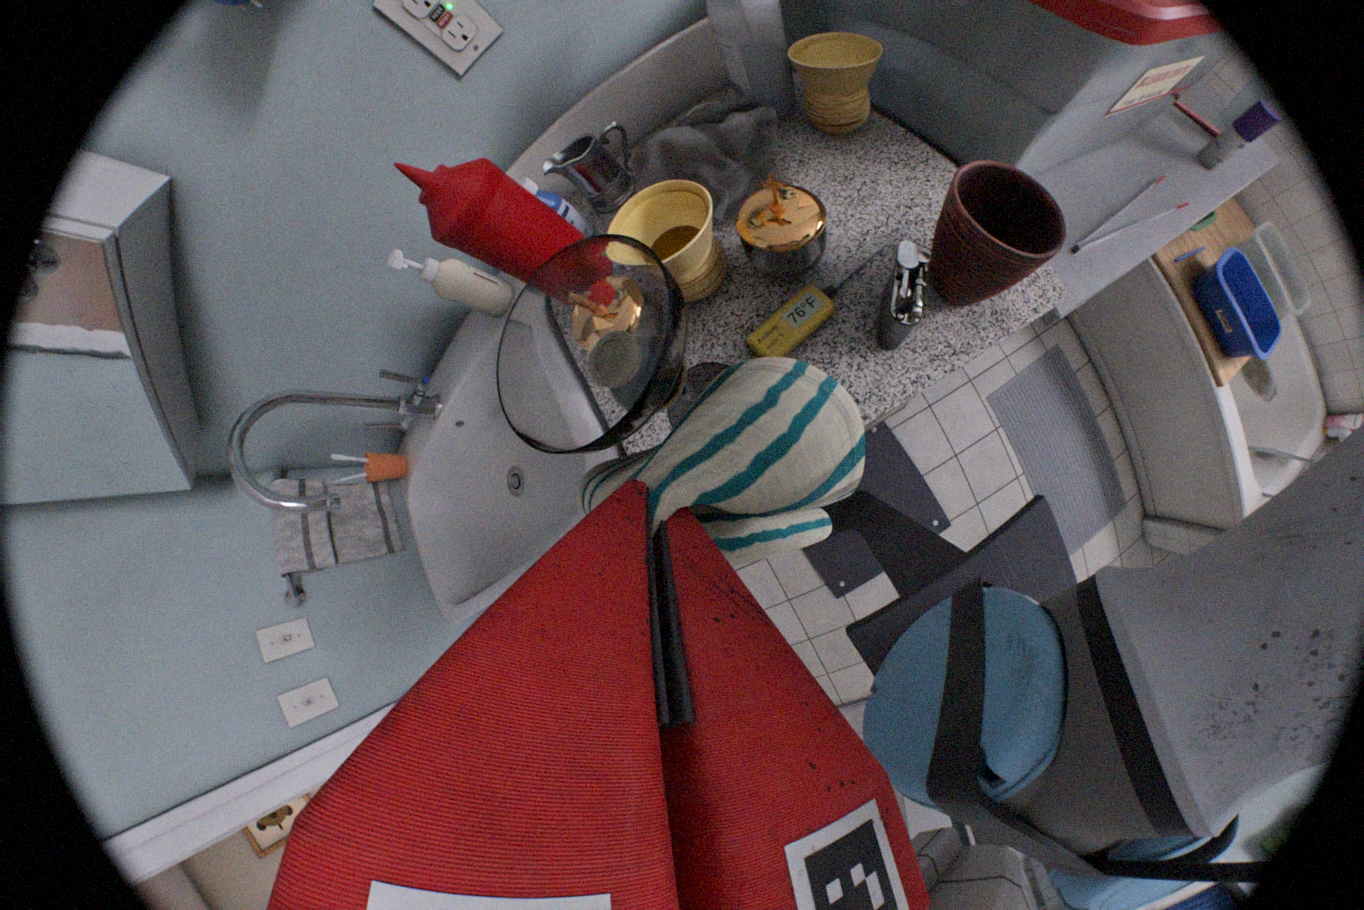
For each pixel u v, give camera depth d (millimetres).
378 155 129
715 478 67
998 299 159
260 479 294
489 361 419
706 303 259
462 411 483
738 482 69
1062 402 615
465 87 121
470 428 537
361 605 427
